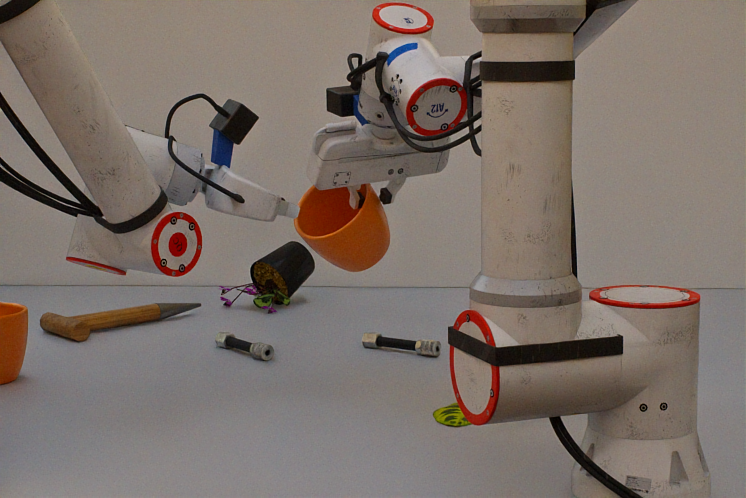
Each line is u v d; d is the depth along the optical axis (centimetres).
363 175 198.6
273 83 277.9
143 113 280.4
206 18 276.8
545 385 148.0
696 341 155.2
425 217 280.0
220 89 278.7
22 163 283.4
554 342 147.6
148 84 279.5
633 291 159.2
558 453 174.5
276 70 277.5
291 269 262.7
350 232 200.4
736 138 273.9
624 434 154.5
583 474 157.7
